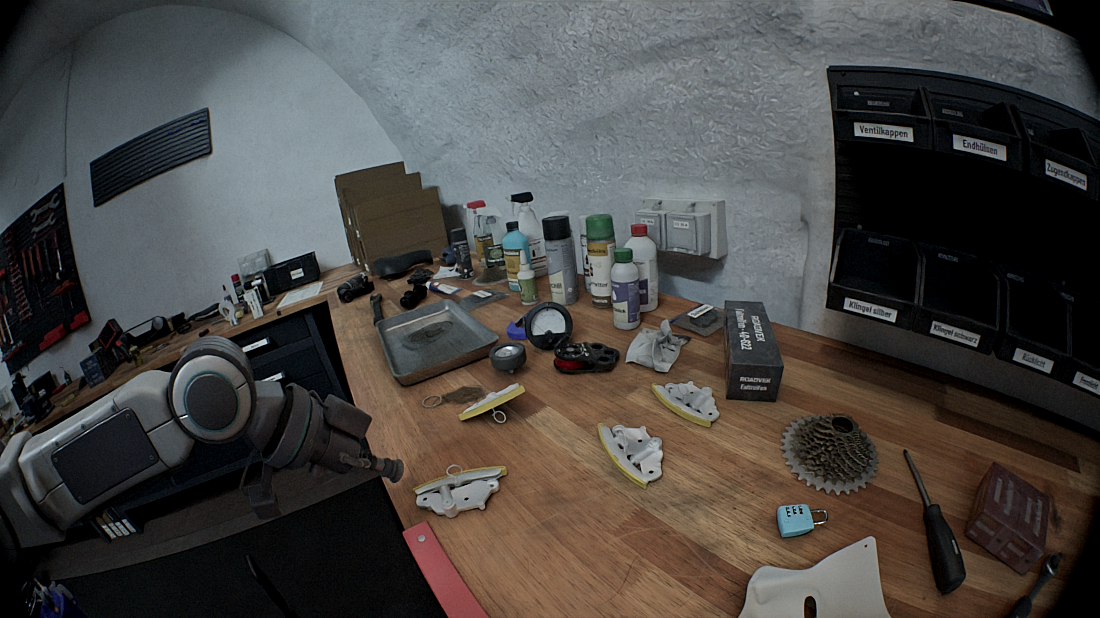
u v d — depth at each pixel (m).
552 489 0.340
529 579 0.241
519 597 0.225
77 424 0.066
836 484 0.243
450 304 0.884
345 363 0.680
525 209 0.994
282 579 0.796
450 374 0.595
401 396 0.544
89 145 0.610
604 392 0.491
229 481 1.252
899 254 0.332
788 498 0.256
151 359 0.865
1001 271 0.174
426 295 1.017
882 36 0.227
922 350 0.339
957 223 0.239
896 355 0.386
